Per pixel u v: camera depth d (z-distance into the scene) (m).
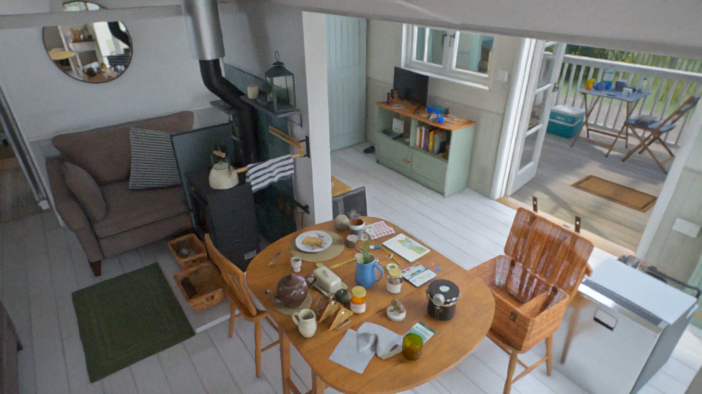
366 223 2.425
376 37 4.830
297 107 2.388
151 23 3.614
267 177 2.338
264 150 2.906
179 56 3.853
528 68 3.547
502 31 1.211
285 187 2.805
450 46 4.068
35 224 3.884
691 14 0.623
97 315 2.829
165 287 3.070
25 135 3.398
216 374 2.410
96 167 3.448
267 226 3.352
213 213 2.699
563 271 2.094
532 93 3.691
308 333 1.656
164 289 3.051
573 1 0.705
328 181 2.568
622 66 5.161
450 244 3.498
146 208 3.198
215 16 2.336
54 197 2.921
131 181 3.433
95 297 2.988
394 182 4.522
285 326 1.734
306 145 2.432
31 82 3.290
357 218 2.306
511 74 3.589
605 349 2.097
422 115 4.166
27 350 2.587
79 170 3.120
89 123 3.641
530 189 4.332
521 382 2.332
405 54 4.614
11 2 3.037
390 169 4.815
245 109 2.695
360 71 5.058
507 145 3.870
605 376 2.144
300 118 2.384
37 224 3.883
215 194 2.637
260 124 2.824
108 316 2.820
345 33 4.730
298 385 2.338
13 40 3.127
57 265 3.334
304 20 2.048
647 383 2.314
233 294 2.358
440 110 4.182
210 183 2.688
